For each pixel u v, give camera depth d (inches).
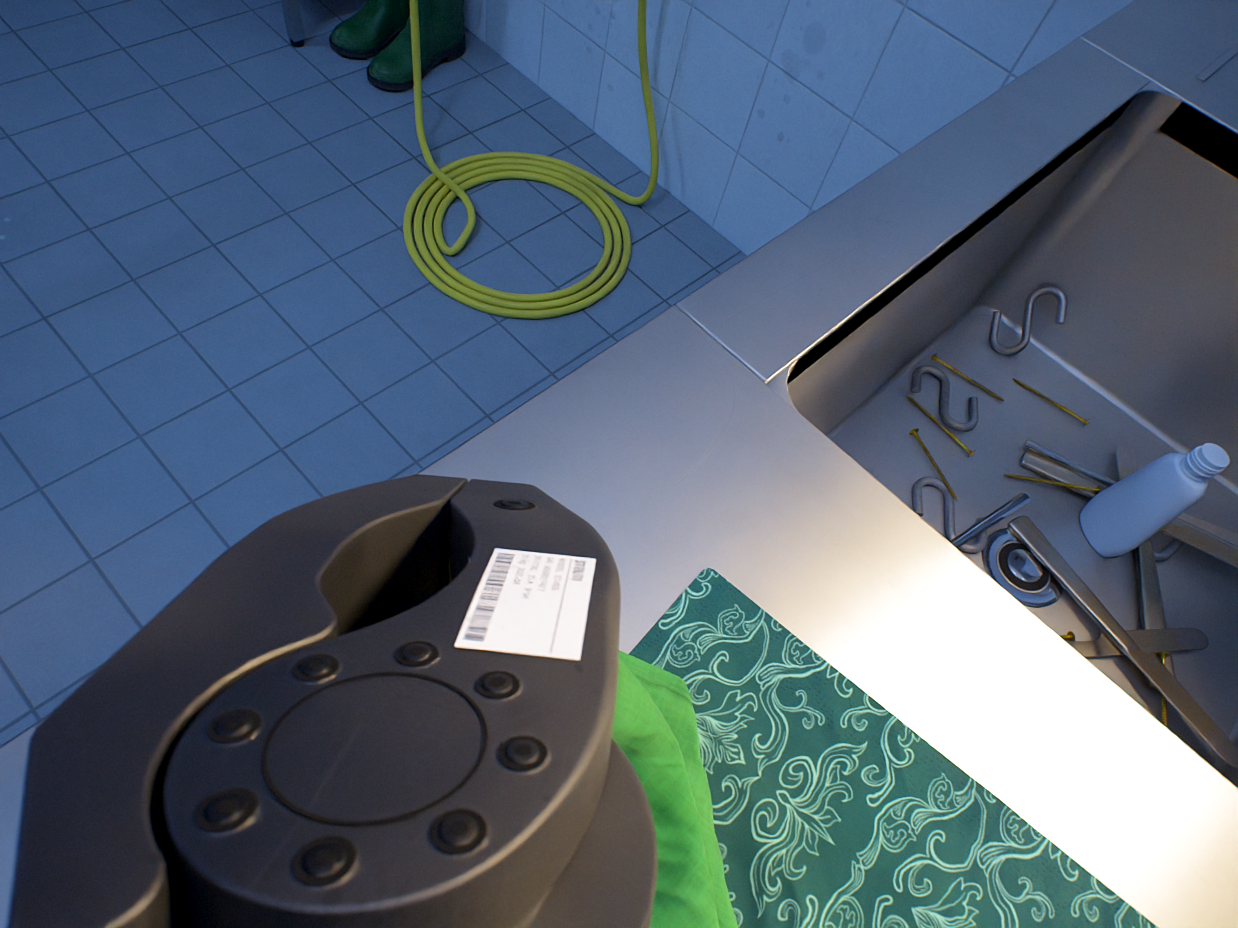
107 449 51.81
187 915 3.06
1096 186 28.31
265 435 54.09
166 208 62.99
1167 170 26.58
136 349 55.99
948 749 13.17
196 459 52.41
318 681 3.81
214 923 2.90
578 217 69.73
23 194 61.49
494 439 14.89
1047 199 27.40
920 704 13.50
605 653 4.22
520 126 74.80
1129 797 13.23
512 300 63.20
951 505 27.82
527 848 3.13
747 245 69.75
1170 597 27.63
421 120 69.20
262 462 53.02
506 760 3.43
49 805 3.03
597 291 65.58
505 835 3.08
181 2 76.33
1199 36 27.53
